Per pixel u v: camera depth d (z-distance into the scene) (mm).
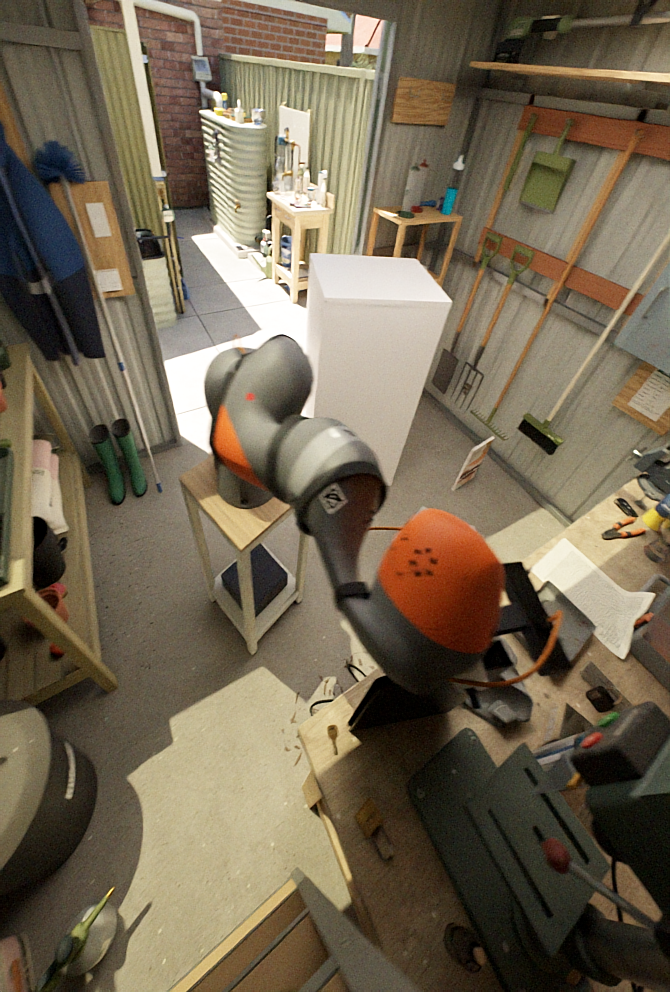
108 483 2170
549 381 2258
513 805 544
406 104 1942
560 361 2167
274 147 4719
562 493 2360
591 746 371
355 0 1569
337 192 3829
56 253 1465
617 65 1614
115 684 1532
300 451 445
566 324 2075
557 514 2389
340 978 330
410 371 1860
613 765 343
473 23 1909
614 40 1602
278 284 4579
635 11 1380
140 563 1944
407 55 1851
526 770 582
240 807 1345
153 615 1772
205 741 1465
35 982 1059
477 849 631
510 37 1764
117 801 1327
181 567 1950
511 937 569
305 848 1289
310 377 572
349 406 1964
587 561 1084
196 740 1465
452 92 2032
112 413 2178
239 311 3996
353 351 1739
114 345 1741
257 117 4401
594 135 1705
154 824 1296
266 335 3697
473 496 2476
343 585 381
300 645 1740
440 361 2857
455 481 2444
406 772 716
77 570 1583
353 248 2418
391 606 342
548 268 2032
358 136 3311
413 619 323
